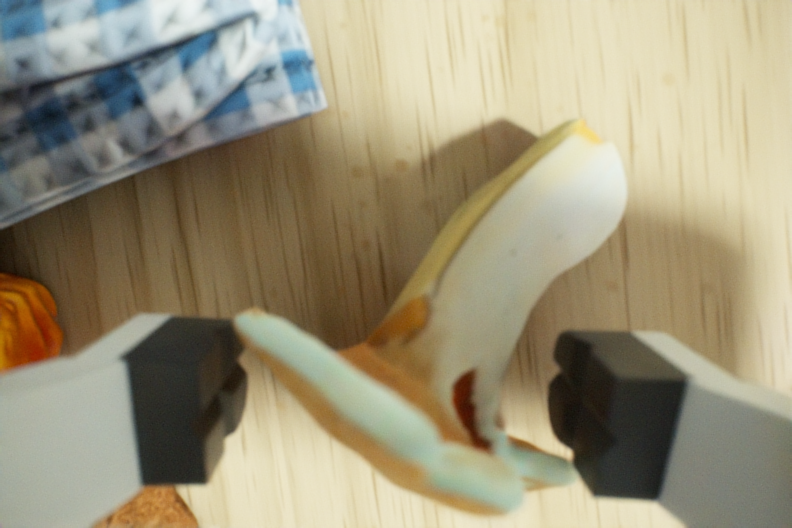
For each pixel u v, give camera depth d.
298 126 0.092
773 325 0.083
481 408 0.062
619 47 0.082
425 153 0.089
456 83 0.087
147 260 0.100
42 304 0.098
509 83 0.086
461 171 0.088
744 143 0.081
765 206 0.082
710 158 0.082
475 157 0.088
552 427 0.069
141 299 0.101
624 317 0.087
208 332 0.059
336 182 0.092
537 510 0.093
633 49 0.082
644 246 0.085
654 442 0.054
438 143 0.089
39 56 0.074
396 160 0.090
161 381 0.051
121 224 0.100
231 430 0.065
